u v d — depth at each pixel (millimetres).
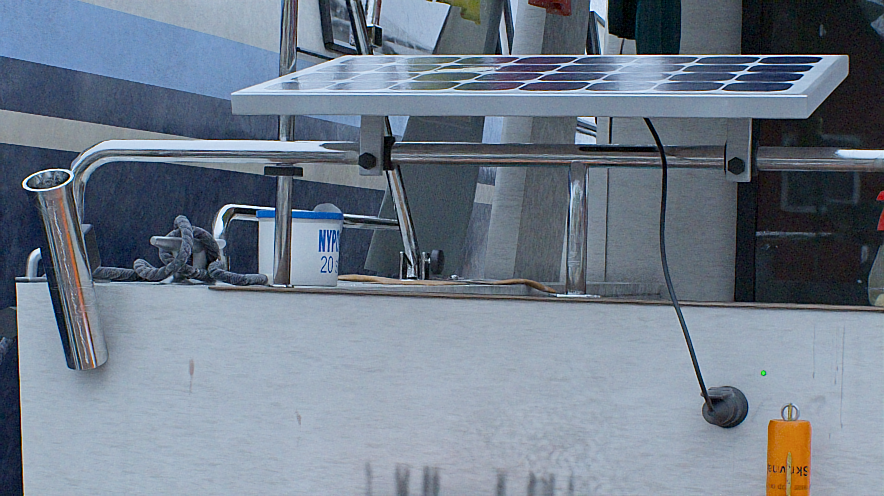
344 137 5091
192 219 4329
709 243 4638
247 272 4647
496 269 4138
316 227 2725
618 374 2147
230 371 2270
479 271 6348
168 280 2497
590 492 2154
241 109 2114
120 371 2308
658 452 2134
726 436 2114
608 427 2149
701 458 2121
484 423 2187
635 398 2141
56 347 2331
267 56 4616
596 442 2153
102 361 2290
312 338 2243
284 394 2252
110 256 4028
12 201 3662
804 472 2022
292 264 2720
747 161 2132
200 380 2280
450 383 2198
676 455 2128
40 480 2335
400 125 5483
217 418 2274
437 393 2202
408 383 2212
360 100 2075
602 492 2150
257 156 2306
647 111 1994
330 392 2237
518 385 2177
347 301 2232
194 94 4266
